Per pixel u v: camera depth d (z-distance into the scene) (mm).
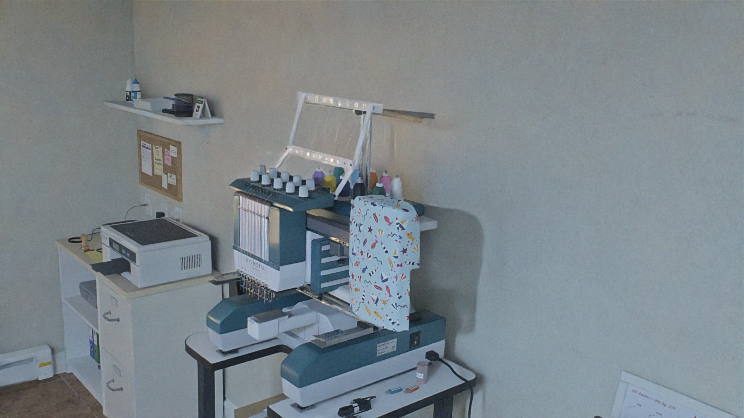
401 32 2237
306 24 2614
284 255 1899
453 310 2205
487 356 2118
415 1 2174
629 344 1751
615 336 1778
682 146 1591
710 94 1531
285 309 2185
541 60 1850
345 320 2042
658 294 1677
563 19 1786
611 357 1794
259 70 2896
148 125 3802
